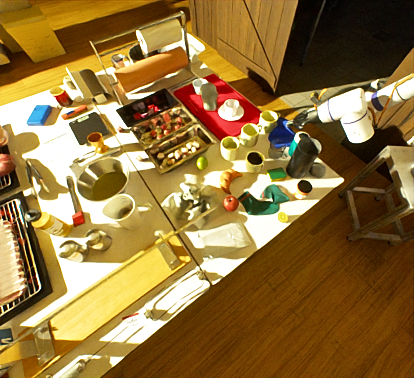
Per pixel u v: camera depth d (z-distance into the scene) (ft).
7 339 2.431
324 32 10.457
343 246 5.319
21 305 2.659
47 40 9.160
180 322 4.576
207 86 3.840
